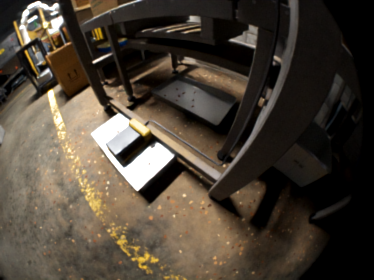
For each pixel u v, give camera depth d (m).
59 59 0.934
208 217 0.395
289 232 0.202
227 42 0.513
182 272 0.259
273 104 0.109
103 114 0.887
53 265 0.245
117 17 0.450
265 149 0.148
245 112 0.324
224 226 0.353
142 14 0.361
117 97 0.995
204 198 0.450
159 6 0.296
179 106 0.752
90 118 0.885
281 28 0.119
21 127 1.054
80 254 0.323
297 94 0.076
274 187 0.381
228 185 0.284
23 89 2.322
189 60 1.260
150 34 0.481
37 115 1.118
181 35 0.387
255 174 0.188
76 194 0.528
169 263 0.296
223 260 0.255
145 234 0.390
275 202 0.336
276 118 0.112
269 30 0.146
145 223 0.421
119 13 0.424
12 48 1.890
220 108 0.746
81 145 0.732
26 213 0.433
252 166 0.186
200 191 0.472
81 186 0.556
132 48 0.776
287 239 0.184
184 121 0.730
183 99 0.849
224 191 0.318
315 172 0.216
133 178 0.473
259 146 0.155
